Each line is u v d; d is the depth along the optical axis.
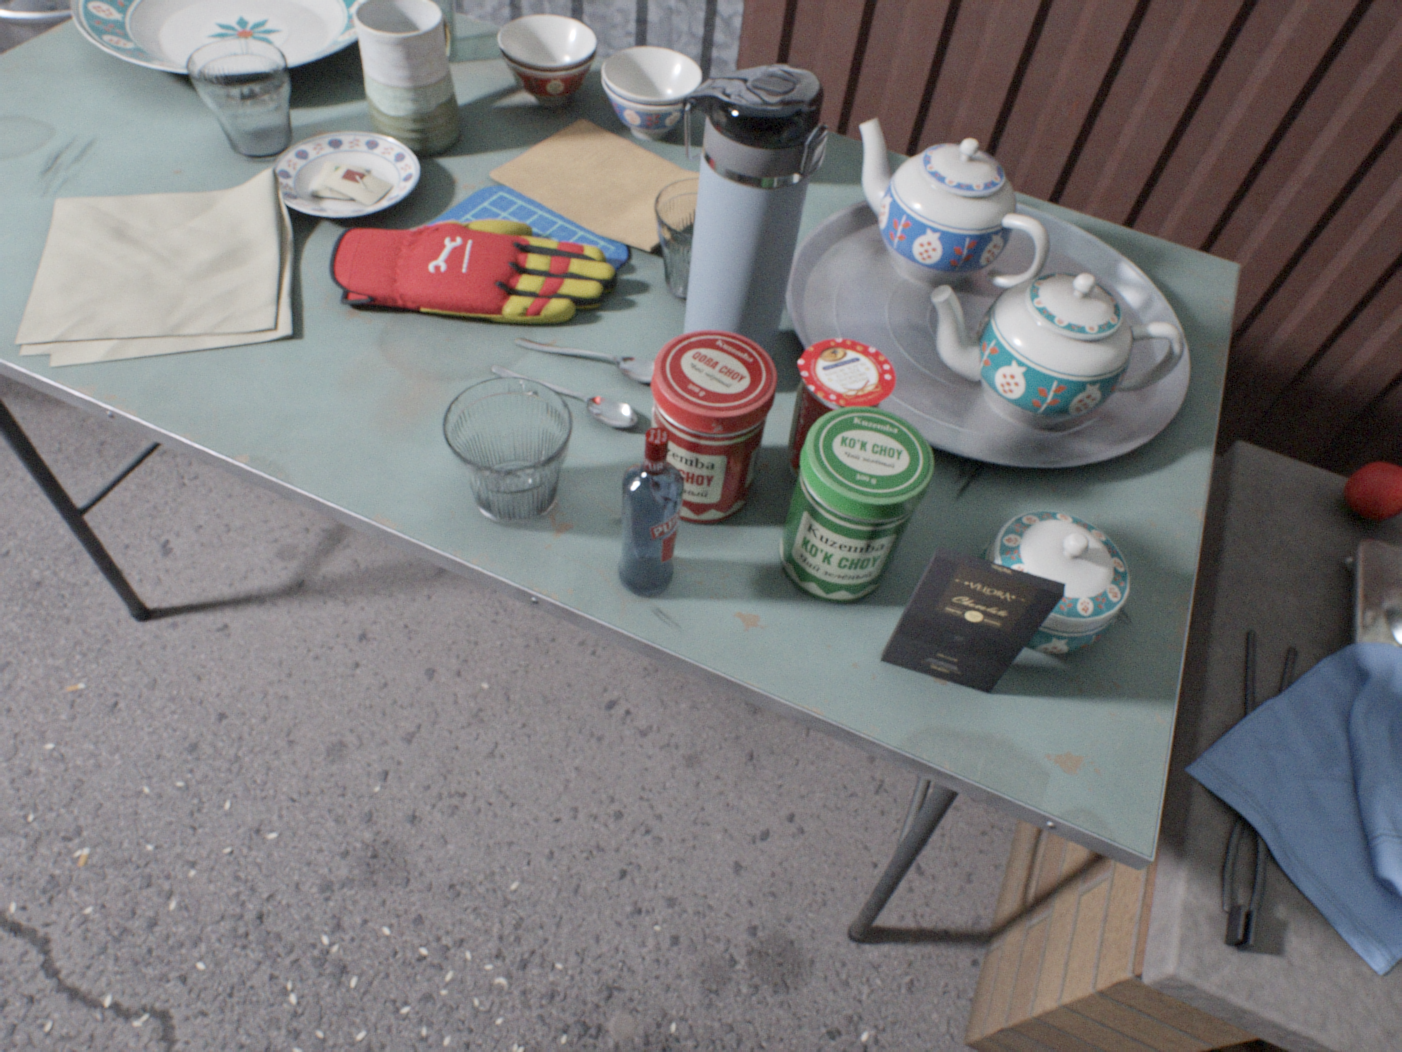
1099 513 0.766
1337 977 0.722
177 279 0.826
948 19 1.398
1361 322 1.490
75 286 0.810
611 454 0.757
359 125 0.992
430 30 0.878
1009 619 0.585
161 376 0.765
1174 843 0.795
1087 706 0.660
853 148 1.047
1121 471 0.795
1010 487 0.774
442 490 0.722
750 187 0.645
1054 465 0.763
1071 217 1.007
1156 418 0.816
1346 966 0.728
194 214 0.877
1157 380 0.798
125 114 0.967
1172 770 0.860
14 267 0.823
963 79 1.464
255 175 0.928
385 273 0.814
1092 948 0.923
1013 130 1.491
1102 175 1.482
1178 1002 0.822
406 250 0.828
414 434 0.752
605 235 0.907
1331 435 1.635
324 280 0.848
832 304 0.884
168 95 0.993
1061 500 0.770
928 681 0.661
